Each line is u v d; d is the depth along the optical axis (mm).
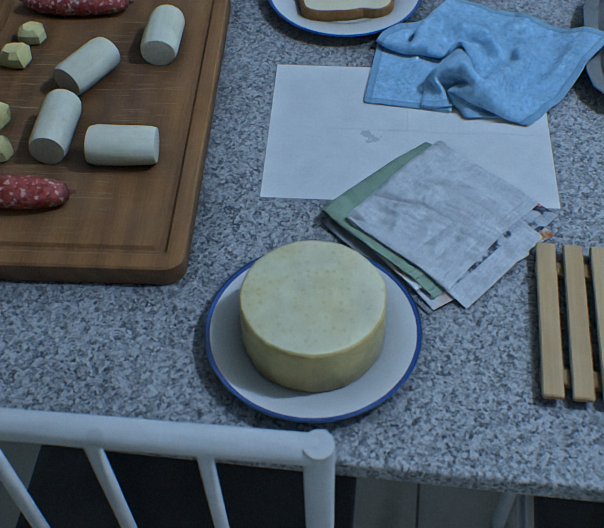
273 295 814
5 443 1662
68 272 897
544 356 832
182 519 1066
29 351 858
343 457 787
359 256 844
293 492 1086
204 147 1002
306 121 1052
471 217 934
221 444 651
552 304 869
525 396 823
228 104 1072
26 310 888
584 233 942
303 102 1072
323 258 841
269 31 1157
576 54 1088
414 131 1039
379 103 1066
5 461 727
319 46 1137
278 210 966
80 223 924
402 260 904
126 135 949
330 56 1125
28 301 895
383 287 822
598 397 821
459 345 858
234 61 1121
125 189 953
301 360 782
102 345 862
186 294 898
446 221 931
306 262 838
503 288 899
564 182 988
